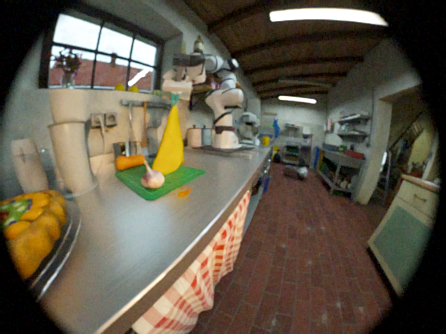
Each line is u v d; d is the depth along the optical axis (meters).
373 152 0.953
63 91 0.099
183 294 0.114
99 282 0.052
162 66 0.772
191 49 0.759
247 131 1.220
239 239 0.394
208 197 0.239
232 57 1.415
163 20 0.441
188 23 0.588
